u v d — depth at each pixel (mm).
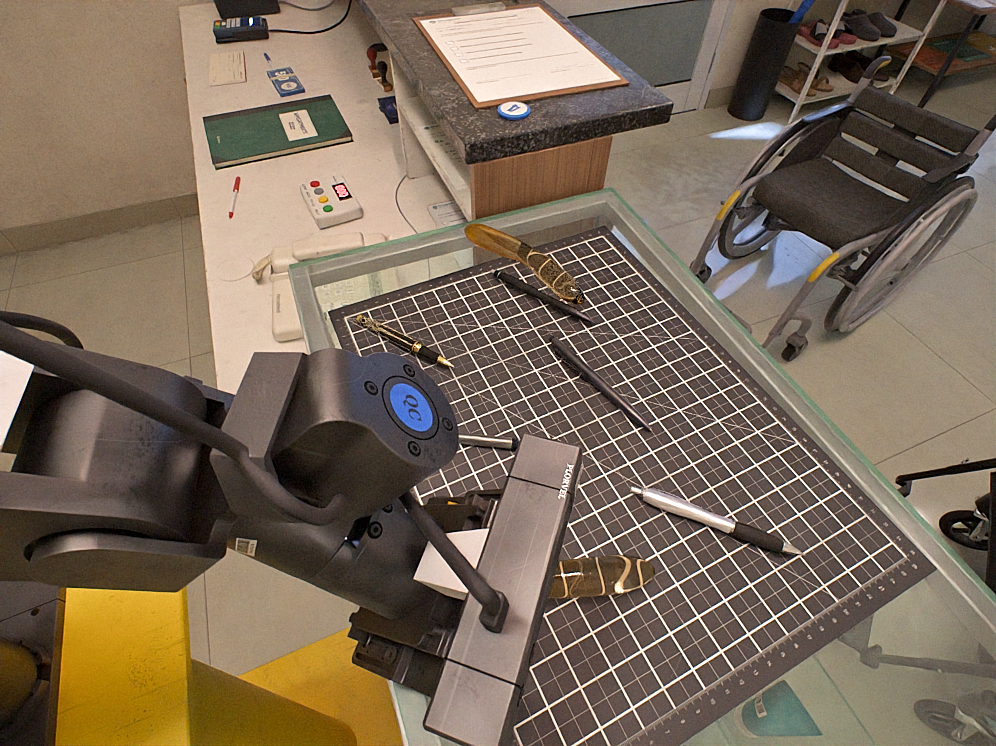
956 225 1733
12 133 1838
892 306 2010
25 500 163
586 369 521
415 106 995
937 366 1829
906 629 1301
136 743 364
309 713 876
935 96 3126
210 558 202
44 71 1752
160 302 1950
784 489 456
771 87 2763
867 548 425
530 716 351
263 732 662
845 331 1815
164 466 199
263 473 188
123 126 1951
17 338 125
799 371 1803
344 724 1108
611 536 428
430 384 246
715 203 2407
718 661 373
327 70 1472
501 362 538
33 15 1646
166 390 215
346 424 193
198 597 1316
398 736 1137
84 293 1971
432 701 195
